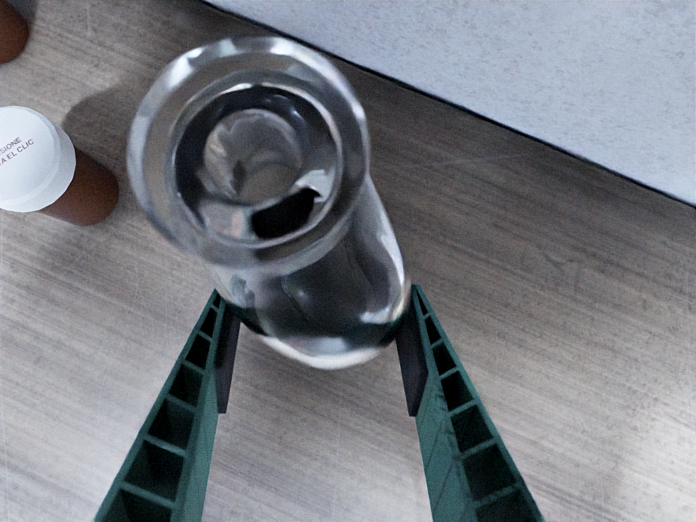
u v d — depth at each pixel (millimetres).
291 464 240
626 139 231
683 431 242
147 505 90
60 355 246
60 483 238
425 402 123
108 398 243
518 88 229
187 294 250
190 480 93
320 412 243
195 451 97
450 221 255
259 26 269
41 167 195
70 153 204
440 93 262
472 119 262
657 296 251
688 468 240
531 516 93
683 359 247
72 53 266
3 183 194
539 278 252
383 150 260
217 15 269
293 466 240
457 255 253
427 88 263
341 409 243
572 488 239
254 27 268
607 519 237
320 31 254
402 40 231
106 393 244
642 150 234
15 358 246
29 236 253
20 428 241
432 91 264
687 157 224
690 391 245
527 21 186
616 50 181
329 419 243
